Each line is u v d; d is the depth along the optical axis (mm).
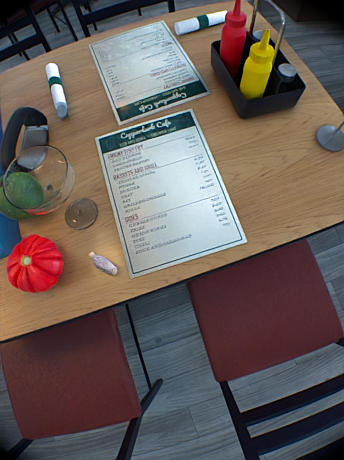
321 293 675
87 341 686
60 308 439
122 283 444
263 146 498
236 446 965
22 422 631
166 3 1763
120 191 490
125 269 450
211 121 522
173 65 572
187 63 571
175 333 1115
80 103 564
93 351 677
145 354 1099
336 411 373
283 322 663
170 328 1122
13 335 431
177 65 571
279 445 350
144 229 465
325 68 1473
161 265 444
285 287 688
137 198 483
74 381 658
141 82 563
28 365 676
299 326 657
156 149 509
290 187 470
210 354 659
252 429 980
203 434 990
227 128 515
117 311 1159
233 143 504
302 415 977
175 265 446
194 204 471
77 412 634
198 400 1031
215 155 500
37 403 646
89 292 444
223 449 965
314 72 1467
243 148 500
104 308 436
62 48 630
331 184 466
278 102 479
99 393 646
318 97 524
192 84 551
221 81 530
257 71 410
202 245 449
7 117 574
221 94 541
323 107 516
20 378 667
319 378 1014
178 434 997
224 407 1015
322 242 1176
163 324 1129
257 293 689
